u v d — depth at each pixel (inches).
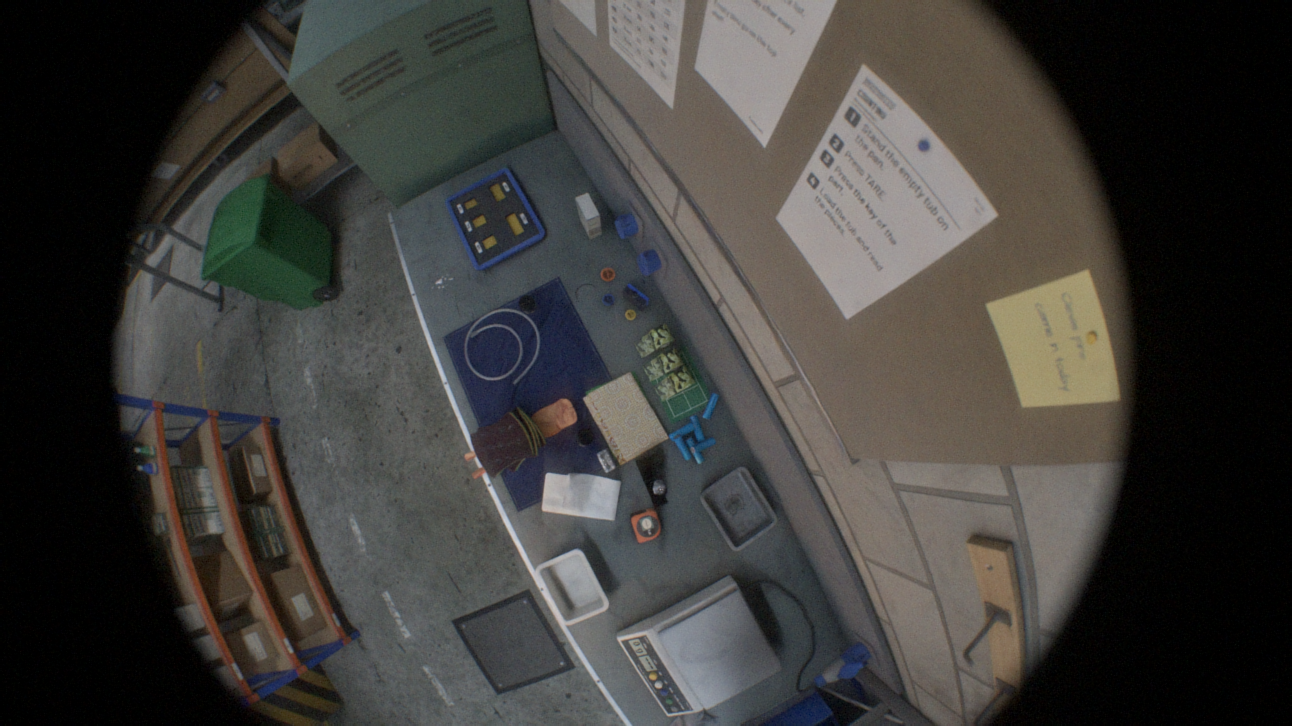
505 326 38.44
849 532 23.78
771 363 24.59
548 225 41.31
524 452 30.59
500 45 32.22
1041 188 4.74
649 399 37.20
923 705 18.67
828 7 7.03
